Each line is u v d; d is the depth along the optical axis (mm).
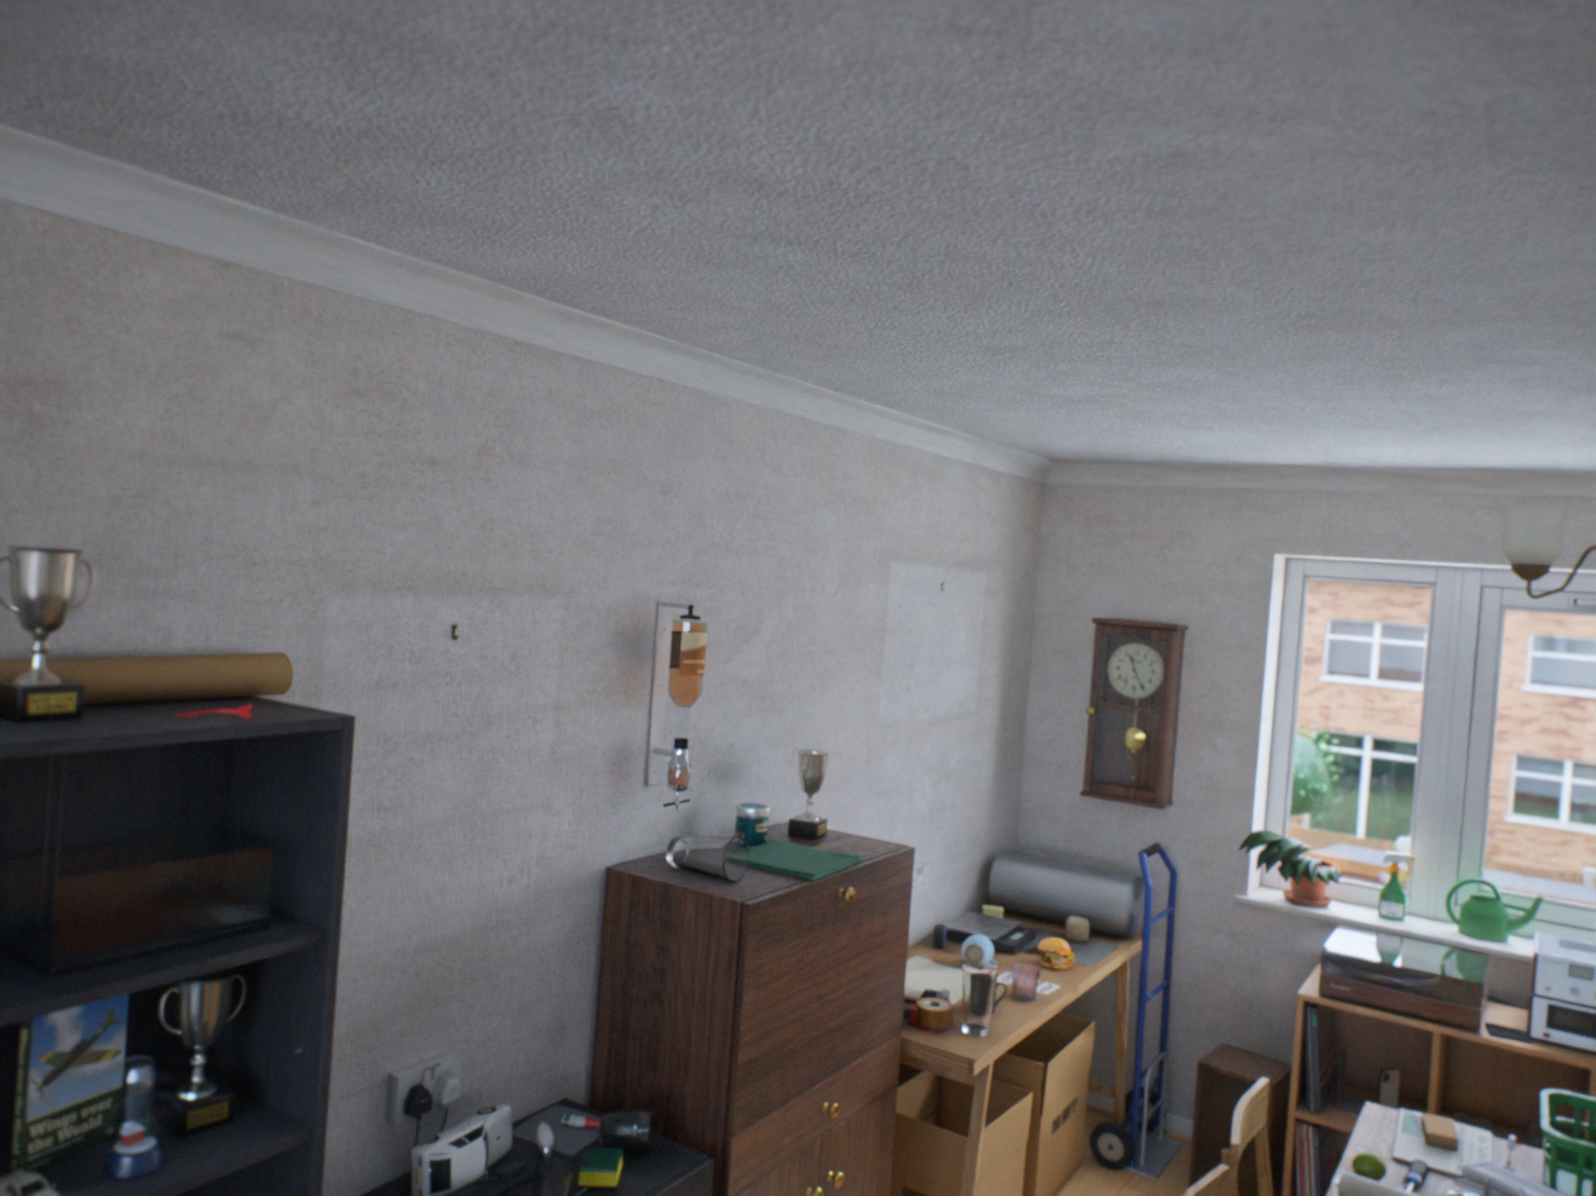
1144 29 1022
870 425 3489
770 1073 2553
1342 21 984
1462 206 1406
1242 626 4286
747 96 1228
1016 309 2087
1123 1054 4218
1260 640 4253
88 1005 1634
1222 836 4307
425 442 2168
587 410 2513
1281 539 4223
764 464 3072
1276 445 3631
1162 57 1072
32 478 1626
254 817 1843
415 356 2136
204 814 1848
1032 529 4618
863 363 2732
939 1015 3204
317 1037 1750
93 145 1556
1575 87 1077
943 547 3978
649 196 1591
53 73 1314
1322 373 2463
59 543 1660
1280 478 4215
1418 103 1132
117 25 1173
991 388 2951
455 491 2234
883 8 1017
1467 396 2606
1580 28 970
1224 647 4317
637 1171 2319
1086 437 3765
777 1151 2599
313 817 1768
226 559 1866
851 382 3016
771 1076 2557
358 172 1583
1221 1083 3929
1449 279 1713
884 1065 3000
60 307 1640
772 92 1213
